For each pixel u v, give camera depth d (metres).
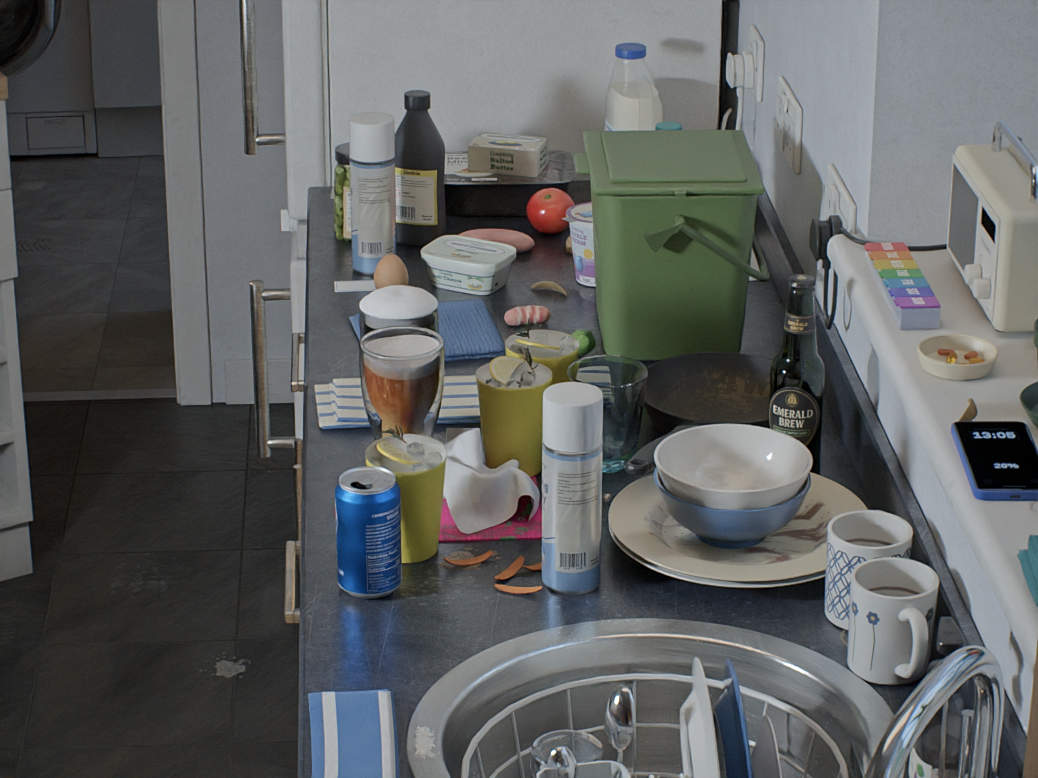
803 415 2.720
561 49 3.615
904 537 2.477
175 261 5.045
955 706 2.343
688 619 2.496
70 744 3.990
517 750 2.418
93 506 4.756
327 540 2.647
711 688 2.472
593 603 2.525
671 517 2.666
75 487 4.829
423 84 3.622
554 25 3.600
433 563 2.602
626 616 2.501
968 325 2.591
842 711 2.360
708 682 2.449
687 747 2.327
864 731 2.309
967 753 2.098
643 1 3.594
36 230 6.107
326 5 3.578
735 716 2.251
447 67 3.614
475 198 3.516
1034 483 2.234
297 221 3.714
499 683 2.413
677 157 3.053
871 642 2.362
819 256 2.870
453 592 2.546
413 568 2.592
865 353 2.816
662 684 2.482
